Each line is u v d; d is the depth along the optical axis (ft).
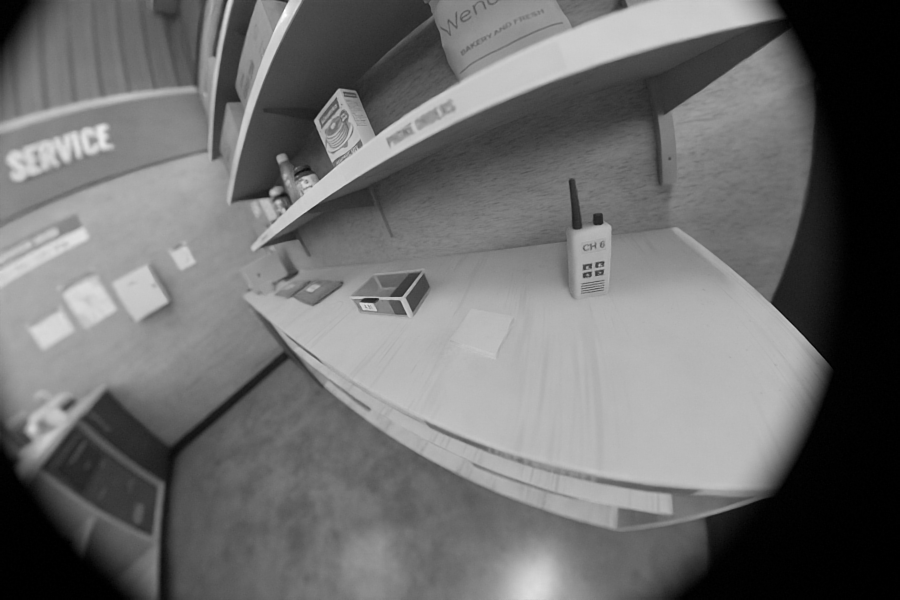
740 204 0.424
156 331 3.357
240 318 5.253
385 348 1.086
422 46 1.163
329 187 1.072
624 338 0.509
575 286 0.779
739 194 0.415
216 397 4.159
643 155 0.753
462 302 1.205
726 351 0.222
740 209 0.430
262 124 1.474
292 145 2.223
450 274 1.605
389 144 0.736
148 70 2.969
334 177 1.009
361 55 1.185
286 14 0.631
